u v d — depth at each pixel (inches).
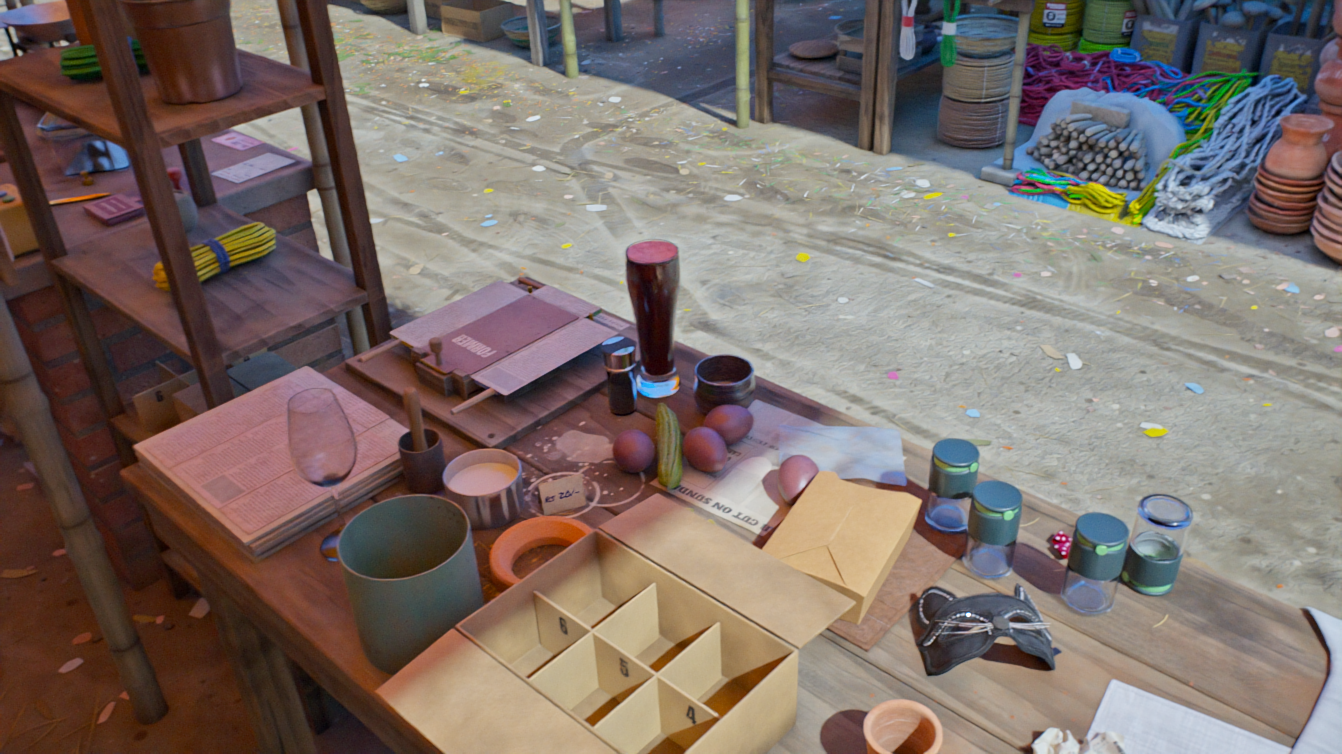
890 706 44.04
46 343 87.42
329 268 78.76
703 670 47.72
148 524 95.17
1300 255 146.74
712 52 236.02
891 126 180.96
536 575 49.47
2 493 114.54
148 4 61.99
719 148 188.49
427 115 209.38
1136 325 133.32
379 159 191.15
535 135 197.60
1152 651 49.60
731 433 62.68
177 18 62.78
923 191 169.27
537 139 195.92
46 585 102.29
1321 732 45.16
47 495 76.28
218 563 57.90
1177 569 51.79
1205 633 50.37
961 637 47.92
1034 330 133.40
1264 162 151.86
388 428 64.63
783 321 137.77
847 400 122.44
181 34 63.44
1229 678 48.12
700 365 66.63
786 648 45.04
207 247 77.22
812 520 54.01
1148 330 132.23
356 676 50.35
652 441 64.78
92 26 57.67
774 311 140.00
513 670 44.51
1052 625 51.18
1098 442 113.95
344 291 75.69
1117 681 48.15
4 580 103.13
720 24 254.42
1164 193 153.09
